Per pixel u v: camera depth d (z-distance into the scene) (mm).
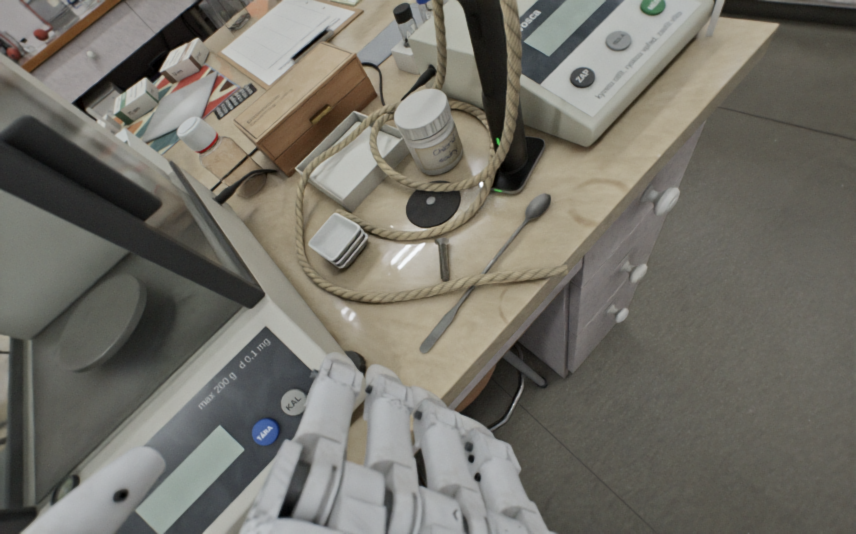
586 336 701
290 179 461
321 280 347
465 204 341
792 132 1085
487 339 271
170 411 235
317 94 428
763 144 1099
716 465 793
